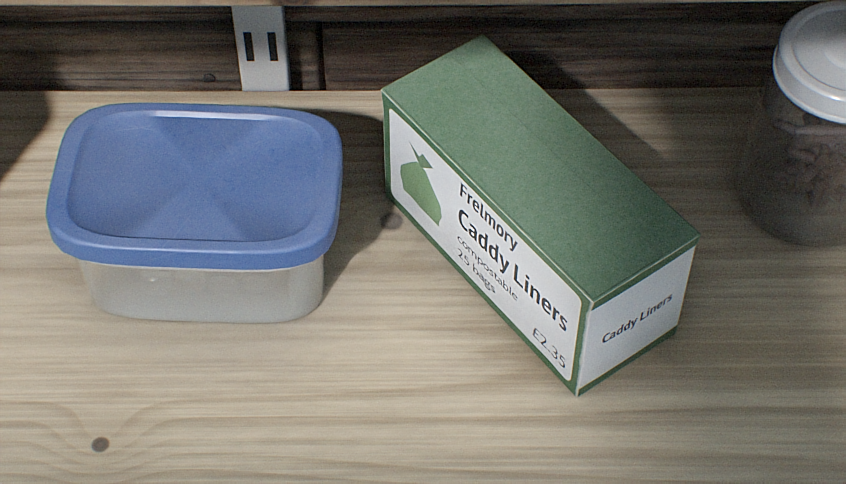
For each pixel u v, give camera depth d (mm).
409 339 718
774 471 675
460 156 686
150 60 819
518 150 688
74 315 727
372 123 800
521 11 793
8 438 687
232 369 708
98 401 698
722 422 690
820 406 695
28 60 819
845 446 683
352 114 804
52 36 806
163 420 692
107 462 679
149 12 792
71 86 834
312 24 806
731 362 710
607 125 798
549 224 662
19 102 809
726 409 694
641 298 665
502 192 673
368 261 745
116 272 742
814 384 702
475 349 714
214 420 692
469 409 695
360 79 832
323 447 683
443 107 704
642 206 668
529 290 684
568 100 809
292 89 836
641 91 813
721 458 679
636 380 704
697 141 791
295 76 829
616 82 835
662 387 701
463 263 731
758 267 742
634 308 668
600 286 642
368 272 741
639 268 648
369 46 811
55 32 805
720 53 819
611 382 703
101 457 681
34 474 676
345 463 678
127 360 711
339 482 672
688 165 781
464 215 702
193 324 723
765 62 824
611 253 652
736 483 672
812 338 717
